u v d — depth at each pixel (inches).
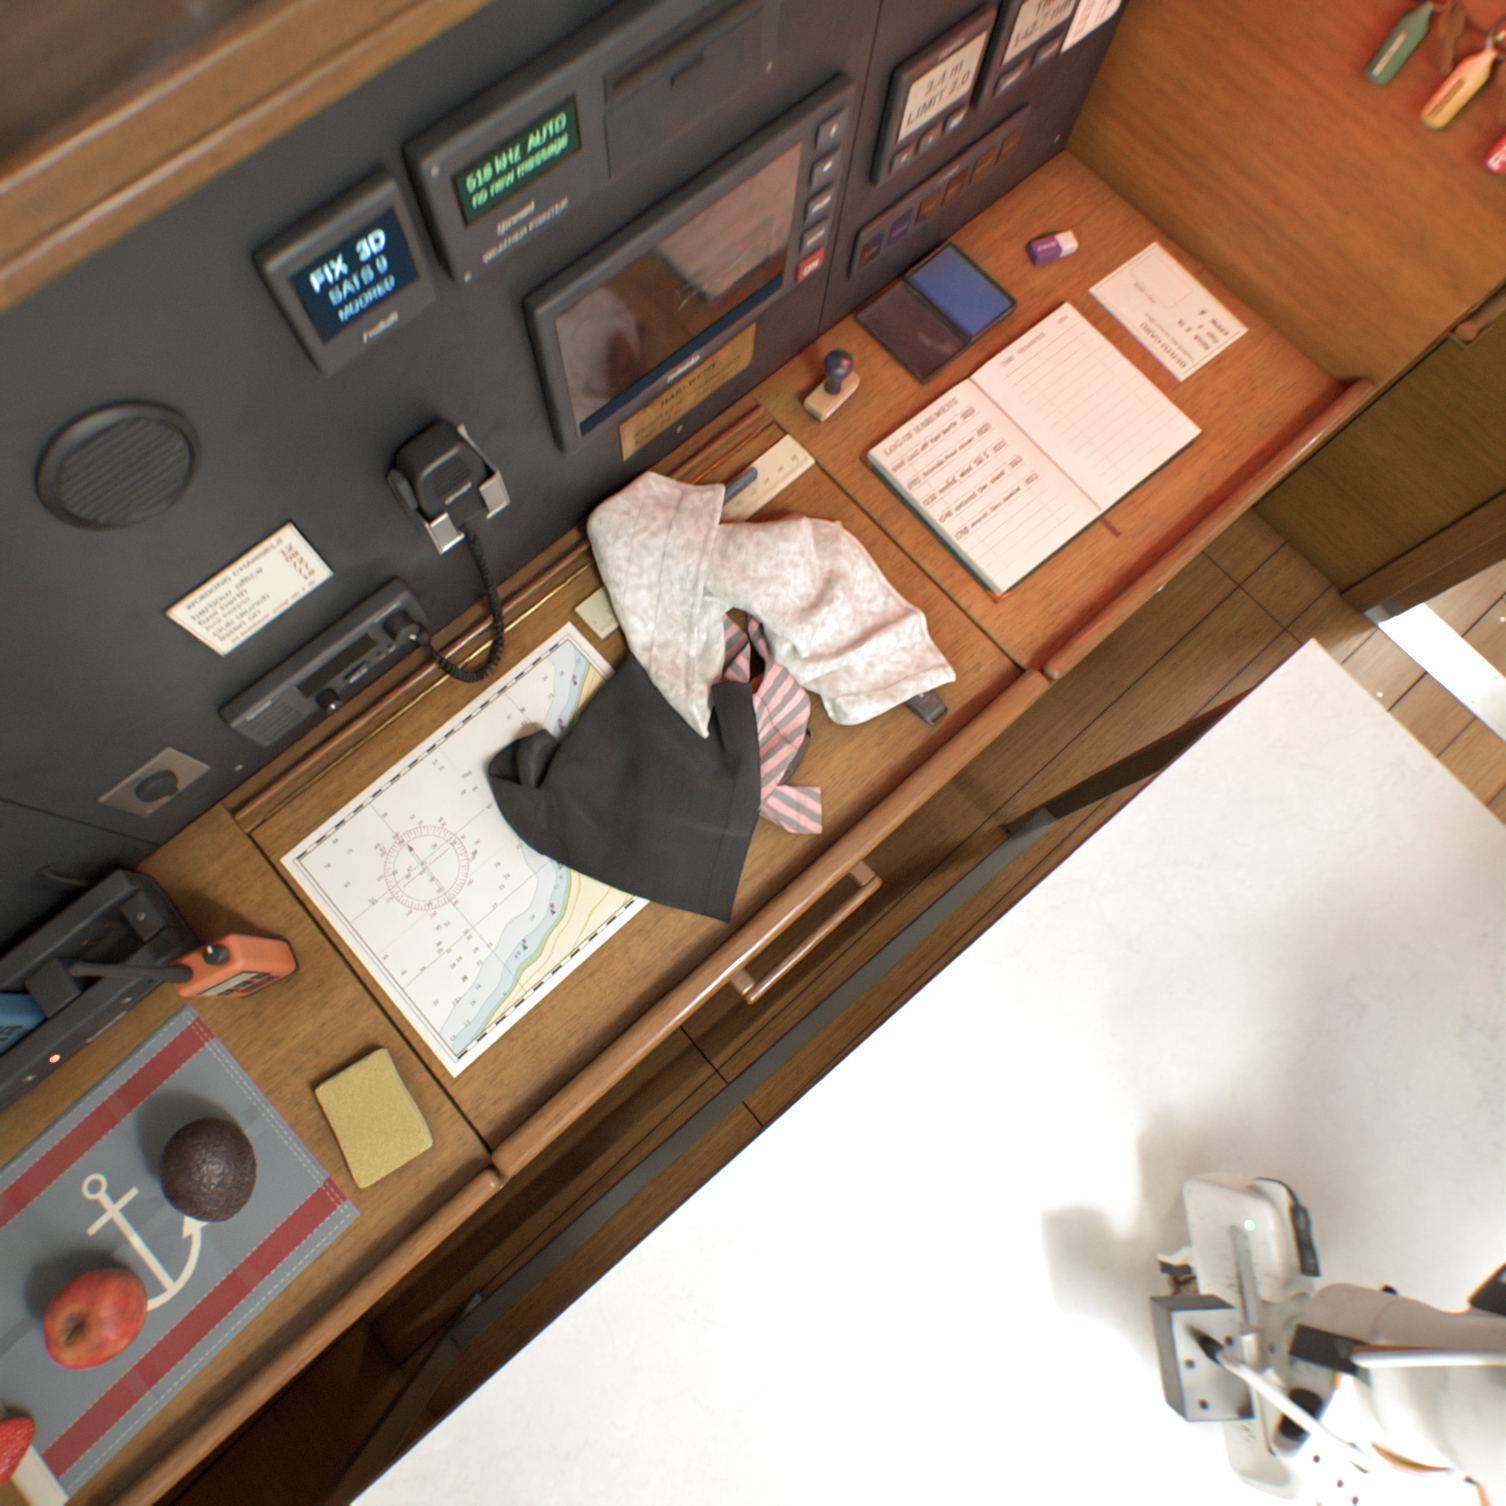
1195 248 43.09
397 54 18.48
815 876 35.16
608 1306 30.33
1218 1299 25.99
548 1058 34.69
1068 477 40.37
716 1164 63.23
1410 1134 31.91
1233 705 36.23
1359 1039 32.64
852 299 41.62
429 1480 29.11
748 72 25.03
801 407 41.34
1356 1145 31.81
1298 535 73.39
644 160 26.12
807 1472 29.30
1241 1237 27.43
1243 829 34.35
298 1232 33.17
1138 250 43.54
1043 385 41.17
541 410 31.79
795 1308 30.39
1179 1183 31.45
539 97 21.13
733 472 40.53
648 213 27.61
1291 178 37.92
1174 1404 25.28
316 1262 32.96
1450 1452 21.35
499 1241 61.92
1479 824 34.52
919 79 31.20
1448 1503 29.33
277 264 20.10
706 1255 30.73
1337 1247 31.04
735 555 37.65
